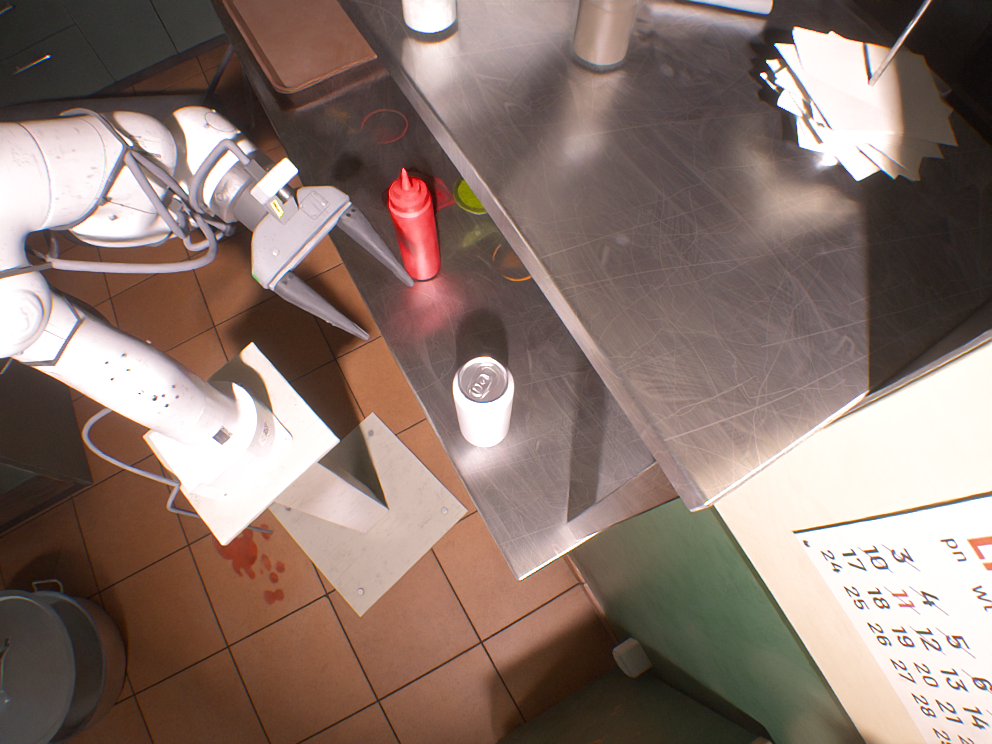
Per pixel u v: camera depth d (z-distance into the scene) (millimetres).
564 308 291
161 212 406
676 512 604
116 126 380
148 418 530
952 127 337
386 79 953
